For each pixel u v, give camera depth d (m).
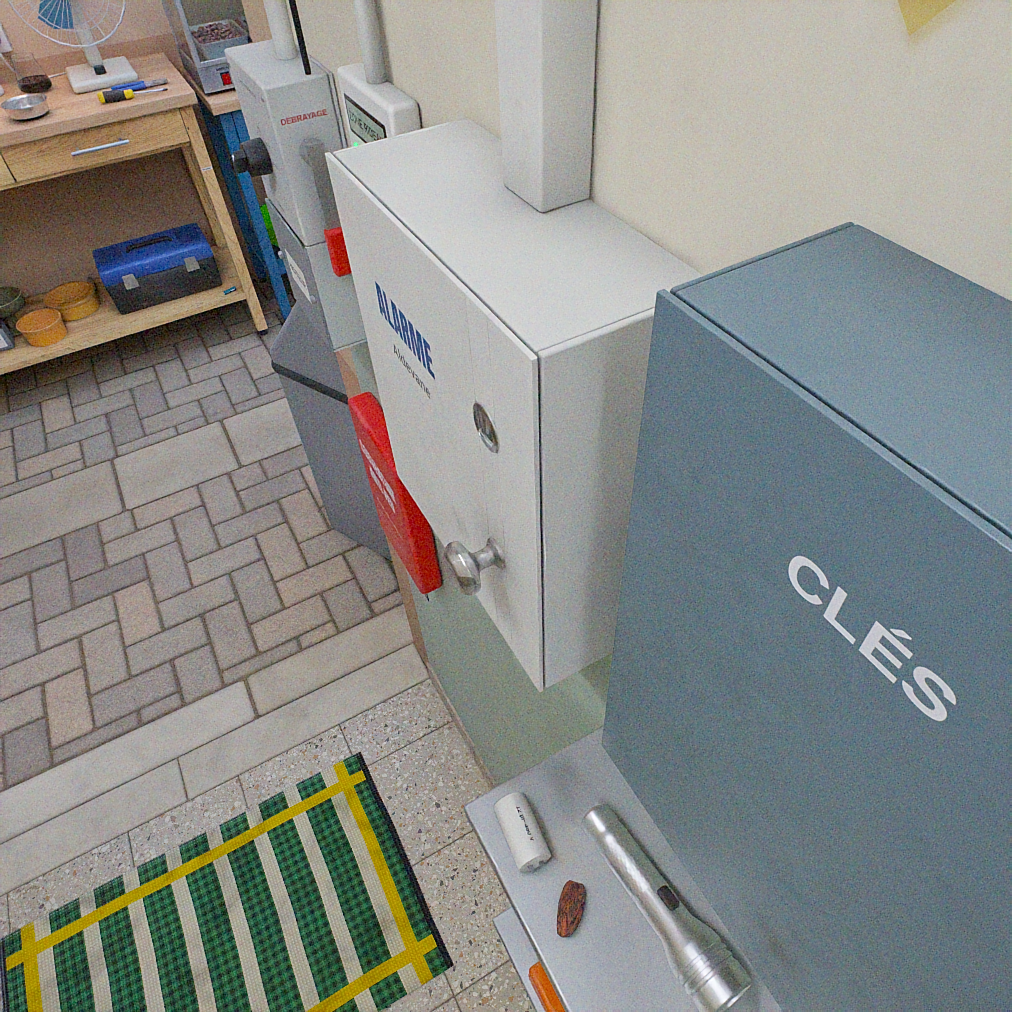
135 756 1.727
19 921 1.495
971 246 0.208
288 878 1.522
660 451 0.248
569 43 0.307
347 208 0.425
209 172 2.425
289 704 1.798
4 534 2.241
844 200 0.238
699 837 0.362
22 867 1.567
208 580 2.079
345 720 1.763
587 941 0.570
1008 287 0.203
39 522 2.268
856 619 0.192
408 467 0.567
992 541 0.146
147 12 2.448
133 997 1.392
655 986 0.548
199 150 2.368
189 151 2.719
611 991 0.547
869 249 0.223
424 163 0.405
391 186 0.387
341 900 1.489
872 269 0.216
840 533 0.185
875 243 0.226
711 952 0.524
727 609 0.250
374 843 1.559
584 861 0.610
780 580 0.216
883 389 0.179
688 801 0.356
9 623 2.009
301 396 1.746
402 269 0.377
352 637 1.921
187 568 2.116
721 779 0.310
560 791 0.650
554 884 0.599
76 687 1.863
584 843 0.619
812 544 0.196
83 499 2.327
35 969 1.431
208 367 2.780
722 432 0.212
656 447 0.249
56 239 2.745
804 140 0.243
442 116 0.485
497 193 0.375
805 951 0.304
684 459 0.236
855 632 0.195
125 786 1.677
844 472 0.175
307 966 1.412
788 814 0.269
